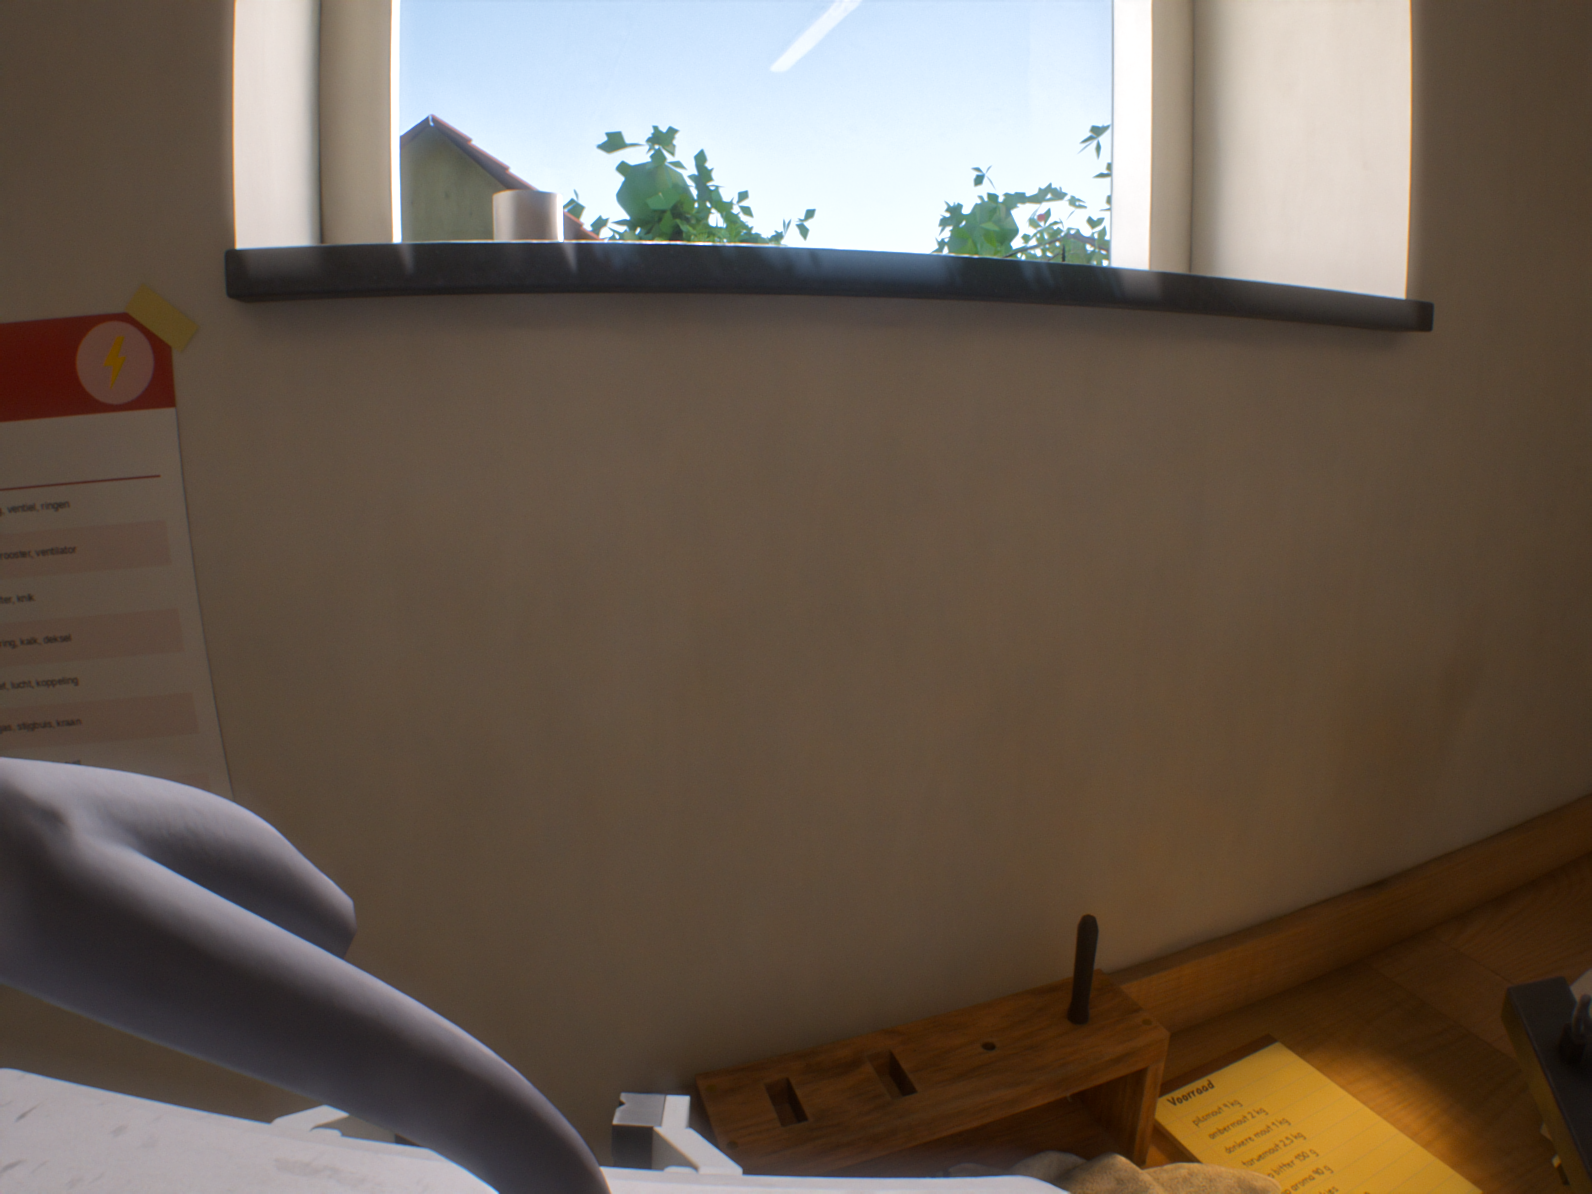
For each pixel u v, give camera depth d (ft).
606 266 1.449
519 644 1.622
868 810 1.953
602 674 1.688
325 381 1.417
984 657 1.976
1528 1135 1.871
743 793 1.841
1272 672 2.307
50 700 1.337
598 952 1.800
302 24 1.760
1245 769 2.346
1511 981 2.457
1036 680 2.038
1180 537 2.102
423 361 1.467
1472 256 2.297
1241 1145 1.948
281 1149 0.404
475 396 1.509
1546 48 2.276
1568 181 2.410
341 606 1.498
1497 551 2.582
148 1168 0.360
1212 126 2.793
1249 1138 1.966
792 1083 1.740
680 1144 0.524
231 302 1.337
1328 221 2.425
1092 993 2.003
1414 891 2.681
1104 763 2.161
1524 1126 1.901
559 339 1.539
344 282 1.313
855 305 1.713
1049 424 1.915
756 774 1.842
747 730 1.815
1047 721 2.073
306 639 1.487
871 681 1.891
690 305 1.606
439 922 1.670
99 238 1.237
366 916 1.616
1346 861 2.605
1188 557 2.123
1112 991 2.006
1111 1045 1.829
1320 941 2.543
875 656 1.882
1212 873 2.388
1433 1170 1.795
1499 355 2.415
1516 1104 1.976
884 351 1.752
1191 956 2.370
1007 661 1.999
